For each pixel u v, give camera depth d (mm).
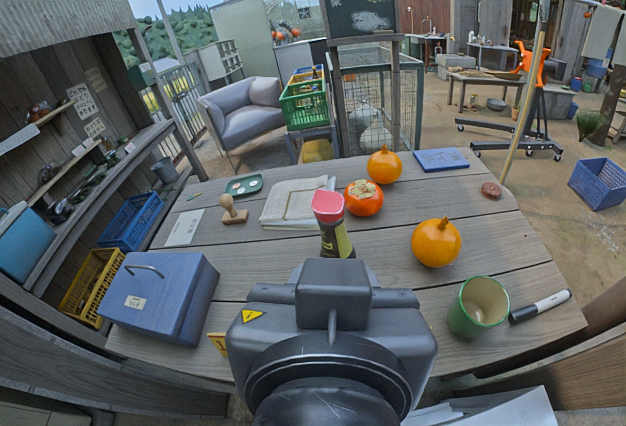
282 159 2138
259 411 60
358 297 86
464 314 215
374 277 158
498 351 227
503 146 1525
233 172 2150
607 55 2137
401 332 87
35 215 595
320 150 1744
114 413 693
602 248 819
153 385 461
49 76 808
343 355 67
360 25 988
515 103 2133
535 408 210
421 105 1357
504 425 213
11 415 280
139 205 1622
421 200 457
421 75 1212
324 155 1700
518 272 296
